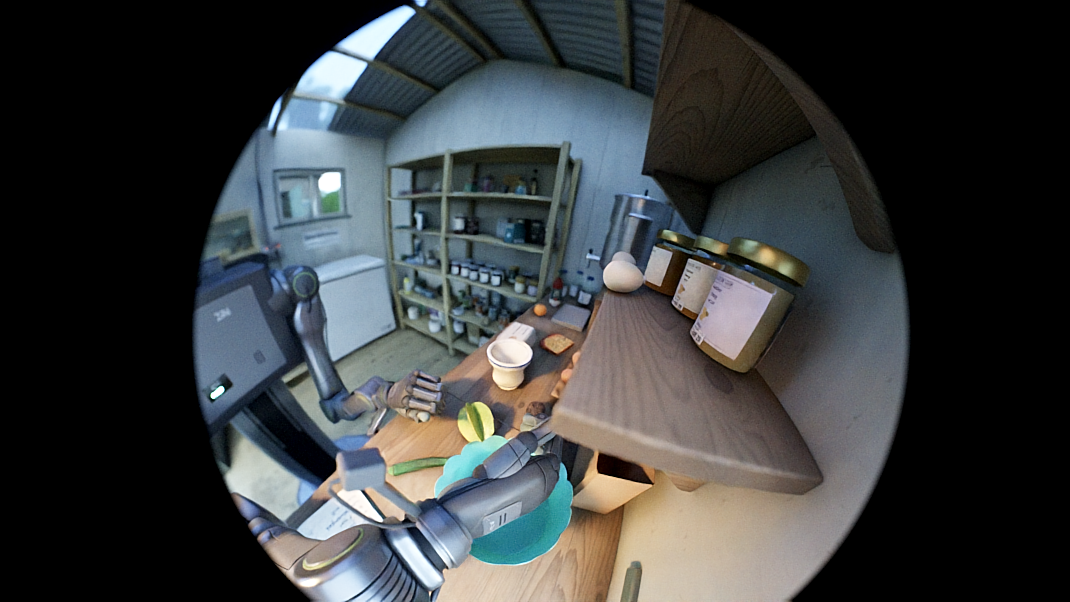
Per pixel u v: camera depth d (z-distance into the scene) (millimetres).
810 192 91
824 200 76
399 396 326
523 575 195
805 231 105
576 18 344
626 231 646
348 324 1422
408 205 1649
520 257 1510
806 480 52
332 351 1310
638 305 235
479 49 688
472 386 524
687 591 86
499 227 1346
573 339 831
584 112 882
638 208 591
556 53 632
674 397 103
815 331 91
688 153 246
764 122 95
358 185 1369
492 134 1113
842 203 58
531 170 1176
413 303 2275
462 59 746
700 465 73
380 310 1737
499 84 893
